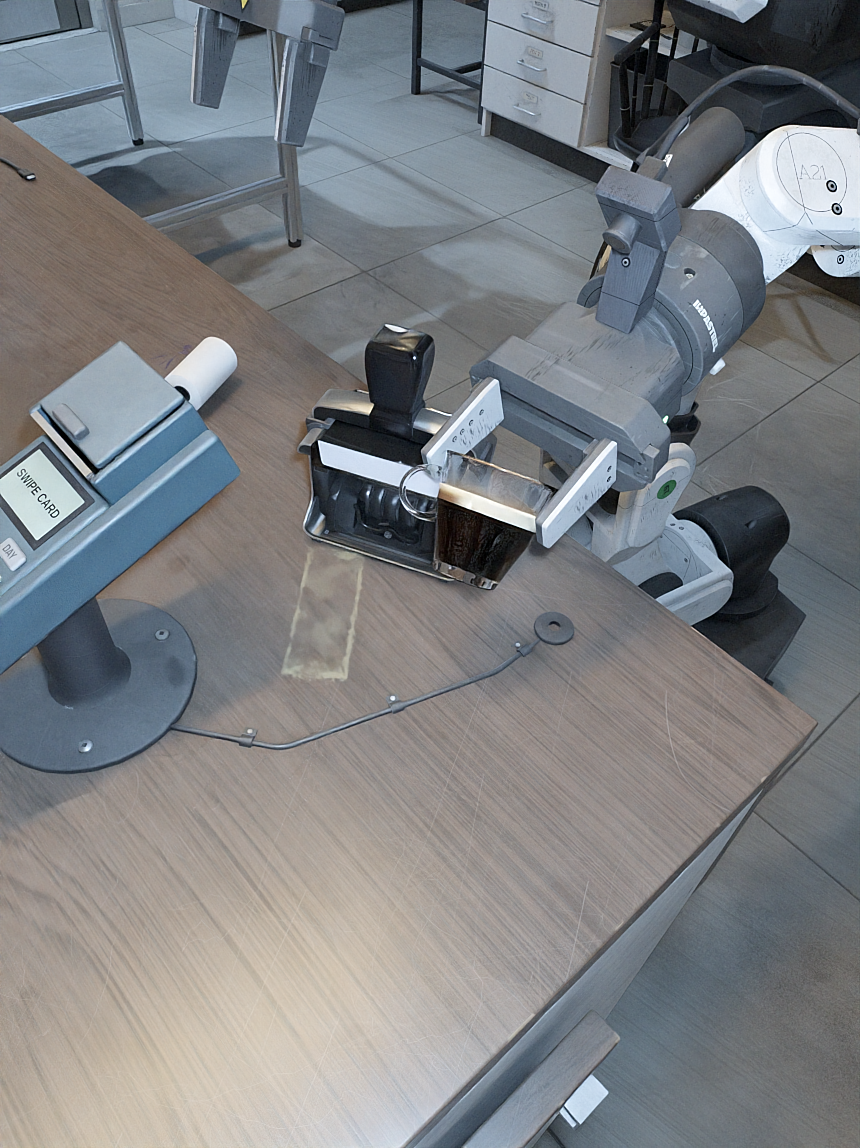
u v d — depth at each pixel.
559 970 0.405
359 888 0.429
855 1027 1.217
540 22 2.828
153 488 0.398
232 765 0.473
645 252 0.440
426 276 2.595
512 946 0.412
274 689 0.508
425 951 0.410
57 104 2.921
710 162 0.514
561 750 0.486
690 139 0.513
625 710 0.505
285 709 0.499
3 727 0.480
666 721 0.501
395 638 0.536
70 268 0.827
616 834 0.453
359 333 2.376
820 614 1.739
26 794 0.458
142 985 0.395
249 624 0.540
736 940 1.296
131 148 3.167
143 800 0.457
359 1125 0.360
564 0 2.759
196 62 0.589
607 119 3.003
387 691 0.509
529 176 3.098
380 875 0.434
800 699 1.597
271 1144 0.355
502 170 3.125
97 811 0.452
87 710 0.487
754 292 0.484
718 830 0.466
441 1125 0.402
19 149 1.009
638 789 0.471
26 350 0.733
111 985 0.395
